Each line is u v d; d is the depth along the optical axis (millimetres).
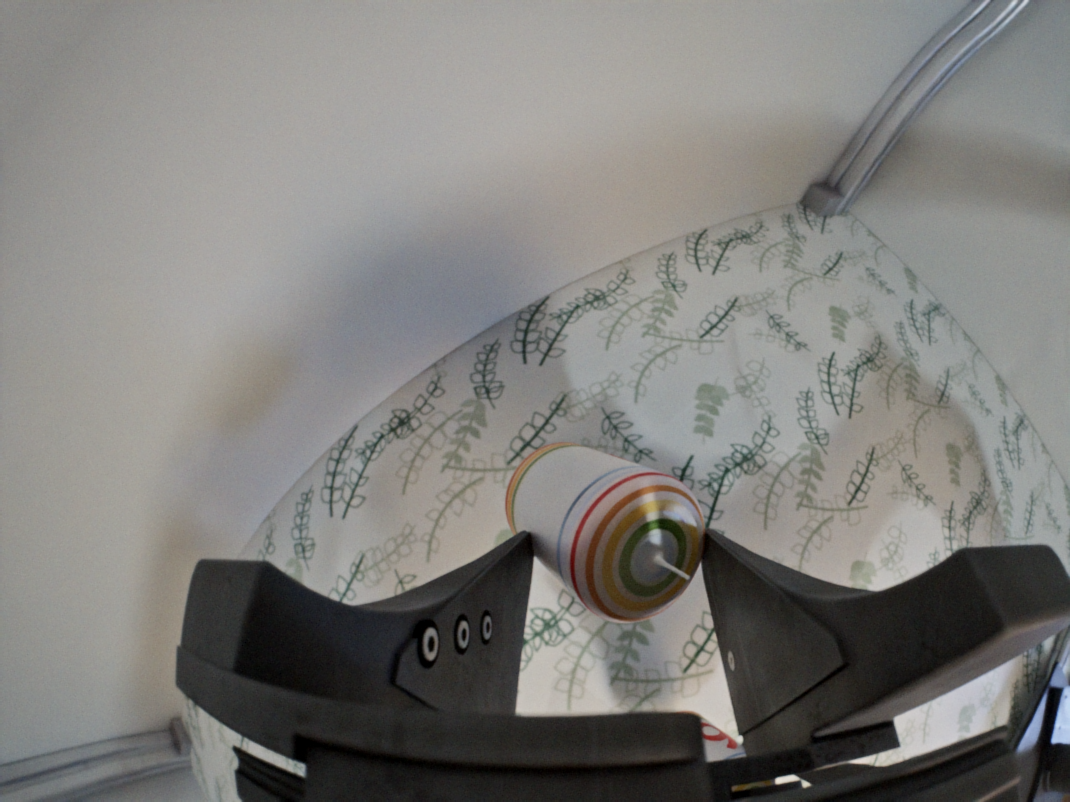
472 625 78
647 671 290
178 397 57
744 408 355
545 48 91
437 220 174
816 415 375
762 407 360
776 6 96
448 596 69
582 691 275
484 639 85
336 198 96
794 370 379
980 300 436
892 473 387
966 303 456
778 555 336
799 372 380
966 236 384
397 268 182
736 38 139
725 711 299
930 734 344
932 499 397
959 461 422
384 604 58
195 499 118
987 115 212
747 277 392
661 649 296
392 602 61
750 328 376
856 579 351
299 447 215
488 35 51
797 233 434
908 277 479
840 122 308
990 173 287
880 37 142
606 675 282
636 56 133
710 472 334
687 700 293
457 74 74
